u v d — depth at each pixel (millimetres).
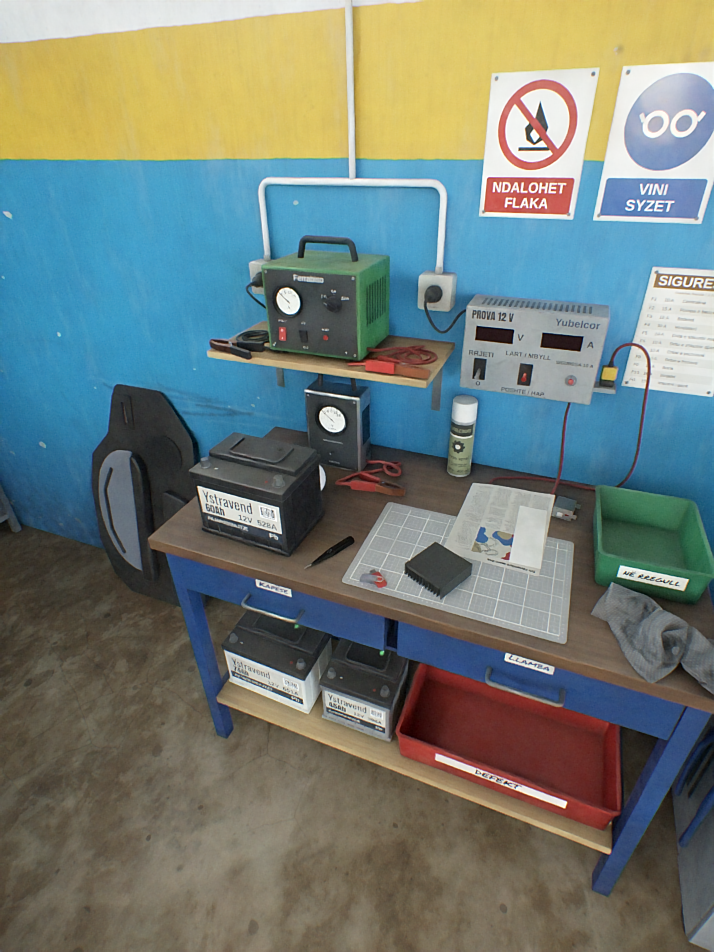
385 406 1505
